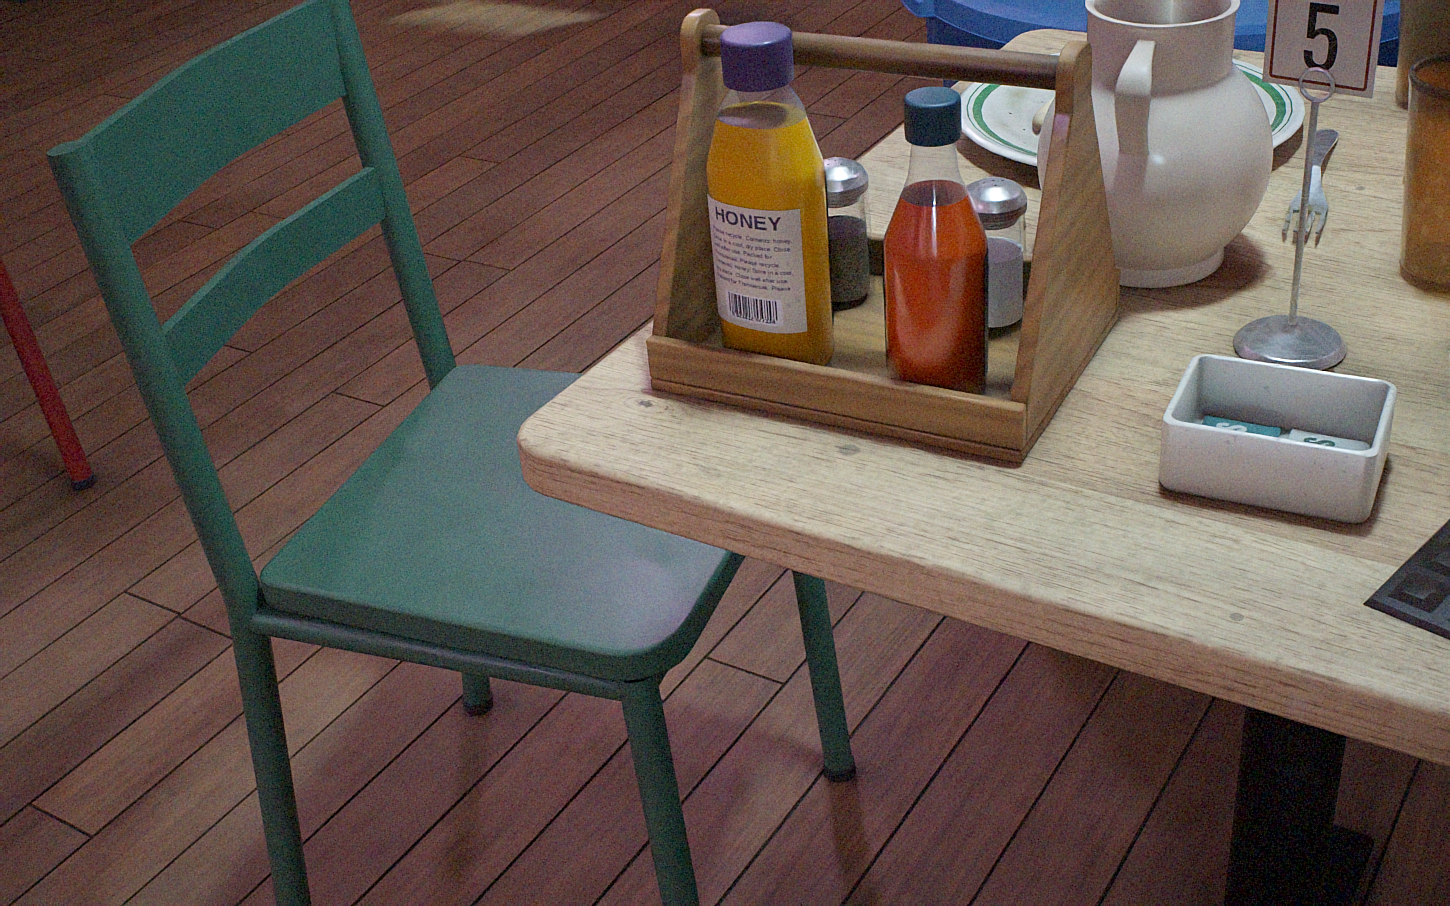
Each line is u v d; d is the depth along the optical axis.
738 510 0.893
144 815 1.838
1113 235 1.023
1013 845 1.688
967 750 1.809
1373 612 0.773
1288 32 0.891
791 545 0.882
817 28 3.849
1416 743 0.730
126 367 2.739
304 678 2.015
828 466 0.918
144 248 3.139
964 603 0.836
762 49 0.882
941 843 1.699
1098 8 1.027
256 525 2.307
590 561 1.366
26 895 1.751
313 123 3.620
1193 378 0.892
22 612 2.183
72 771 1.914
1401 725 0.730
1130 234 1.016
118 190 1.264
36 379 2.340
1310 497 0.831
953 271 0.887
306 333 2.782
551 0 4.212
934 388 0.910
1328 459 0.816
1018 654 1.935
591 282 2.846
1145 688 1.866
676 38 3.877
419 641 1.354
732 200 0.929
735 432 0.956
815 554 0.876
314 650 2.060
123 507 2.378
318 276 2.965
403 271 1.614
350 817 1.808
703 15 0.956
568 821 1.773
